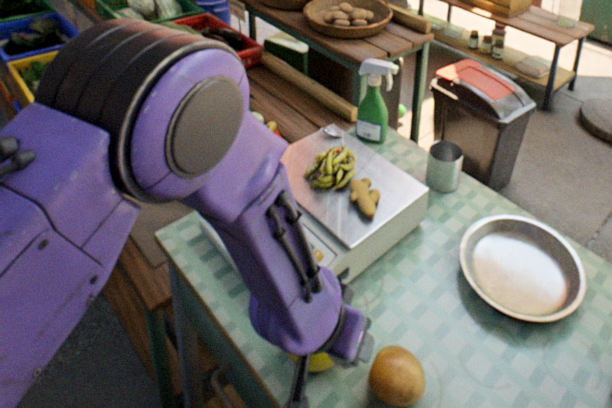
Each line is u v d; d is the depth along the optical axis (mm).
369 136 1260
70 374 1424
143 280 1171
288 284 435
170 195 267
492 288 897
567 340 818
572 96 3130
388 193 969
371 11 1774
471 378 751
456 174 1113
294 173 1003
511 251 979
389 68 1195
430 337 806
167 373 1221
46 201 215
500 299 878
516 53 3335
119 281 1552
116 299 1496
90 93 251
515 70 3101
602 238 2050
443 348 791
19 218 209
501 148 2098
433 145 1156
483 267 938
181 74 258
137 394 1389
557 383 754
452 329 821
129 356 1481
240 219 351
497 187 2236
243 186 347
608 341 822
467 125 2181
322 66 2187
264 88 1642
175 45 266
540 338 818
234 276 884
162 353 1191
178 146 257
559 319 852
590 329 839
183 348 1049
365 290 877
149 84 248
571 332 832
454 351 788
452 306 860
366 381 736
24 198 215
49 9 2441
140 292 1143
